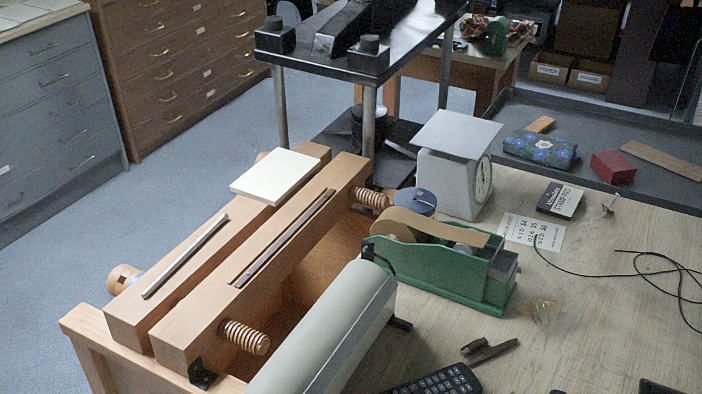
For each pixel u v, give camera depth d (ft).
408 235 3.944
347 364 3.151
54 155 9.035
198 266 4.336
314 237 4.905
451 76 7.570
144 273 4.344
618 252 4.324
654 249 4.347
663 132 6.068
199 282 4.387
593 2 13.369
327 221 5.037
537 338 3.696
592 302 3.934
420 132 4.544
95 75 9.274
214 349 4.044
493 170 5.184
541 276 4.132
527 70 13.651
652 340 3.676
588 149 5.819
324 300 3.311
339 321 3.188
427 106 12.298
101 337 4.201
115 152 10.068
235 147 11.072
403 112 12.101
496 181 5.051
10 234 8.867
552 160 5.536
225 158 10.772
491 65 7.078
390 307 3.551
